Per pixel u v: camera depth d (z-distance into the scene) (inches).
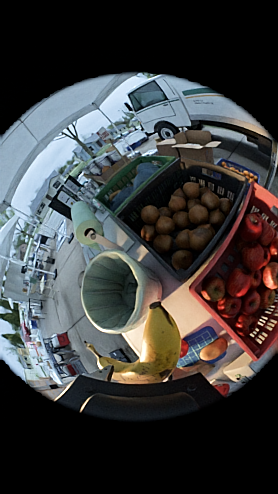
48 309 89.87
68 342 52.37
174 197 13.52
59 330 65.73
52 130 24.73
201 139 26.68
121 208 14.08
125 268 14.74
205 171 36.98
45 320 89.94
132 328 13.28
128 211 14.17
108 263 12.33
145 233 15.09
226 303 6.86
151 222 14.56
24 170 32.90
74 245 92.20
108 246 16.35
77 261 79.38
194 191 12.11
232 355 4.18
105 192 21.31
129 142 187.15
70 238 99.08
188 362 7.07
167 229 13.01
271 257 4.87
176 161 12.29
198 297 5.98
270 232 4.53
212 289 8.26
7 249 89.49
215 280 8.36
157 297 11.13
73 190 49.59
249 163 28.44
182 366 7.06
